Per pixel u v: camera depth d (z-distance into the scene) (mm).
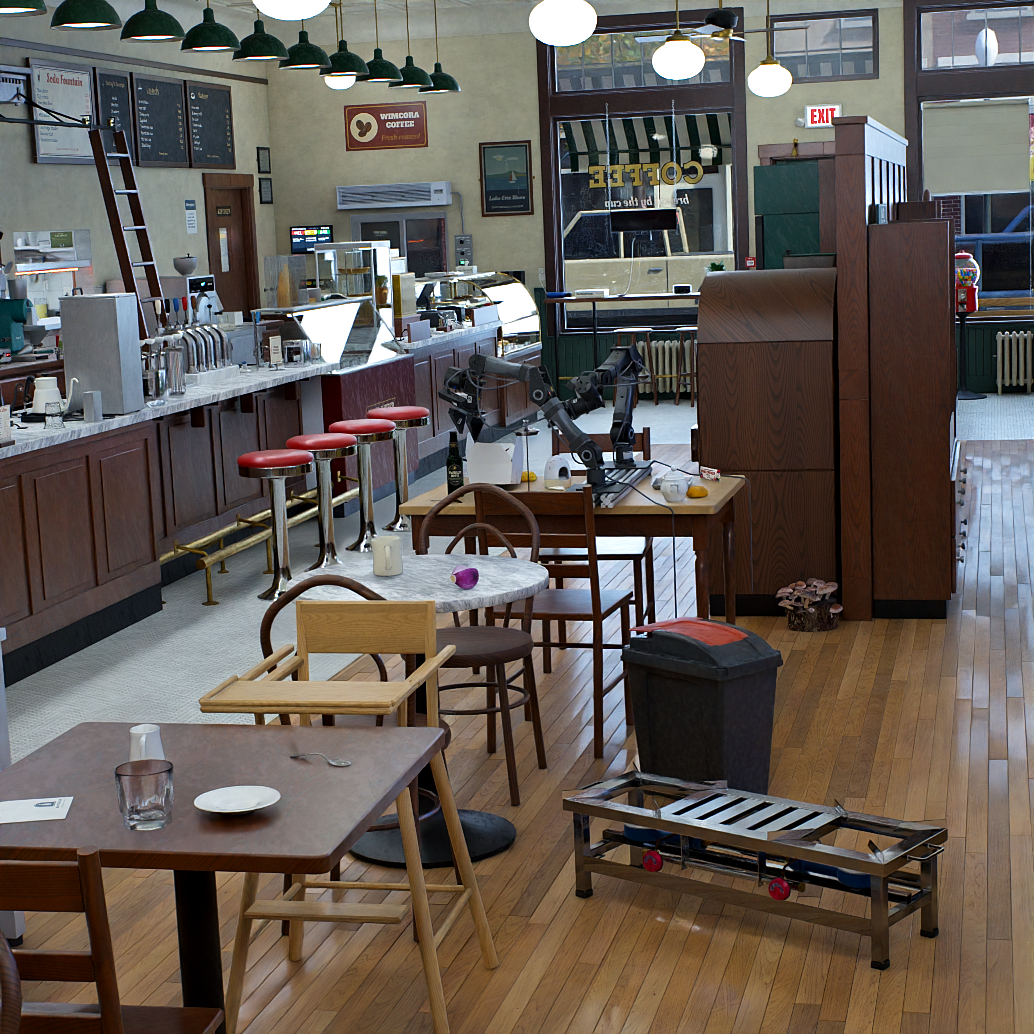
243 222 17669
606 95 17336
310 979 4451
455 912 4260
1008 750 6044
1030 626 7760
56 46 13999
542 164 17571
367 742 3639
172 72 16026
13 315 12941
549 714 6715
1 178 13261
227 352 10471
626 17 17174
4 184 13301
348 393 11363
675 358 17381
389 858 5214
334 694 3931
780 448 8031
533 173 17625
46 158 13790
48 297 18971
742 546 8136
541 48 17402
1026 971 4322
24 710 7089
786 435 8016
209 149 16668
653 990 4306
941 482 7876
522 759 6174
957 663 7200
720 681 5427
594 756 6149
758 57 16981
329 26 17797
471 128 17694
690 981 4347
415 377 12866
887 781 5776
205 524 9912
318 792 3333
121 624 8438
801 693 6855
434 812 4771
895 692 6815
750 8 16913
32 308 12965
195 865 3044
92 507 8167
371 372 11783
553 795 5779
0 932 2527
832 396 7945
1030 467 12253
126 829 3172
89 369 8498
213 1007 3479
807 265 8967
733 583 7037
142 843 3096
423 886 4041
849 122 7672
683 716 5587
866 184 7749
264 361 16313
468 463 6877
